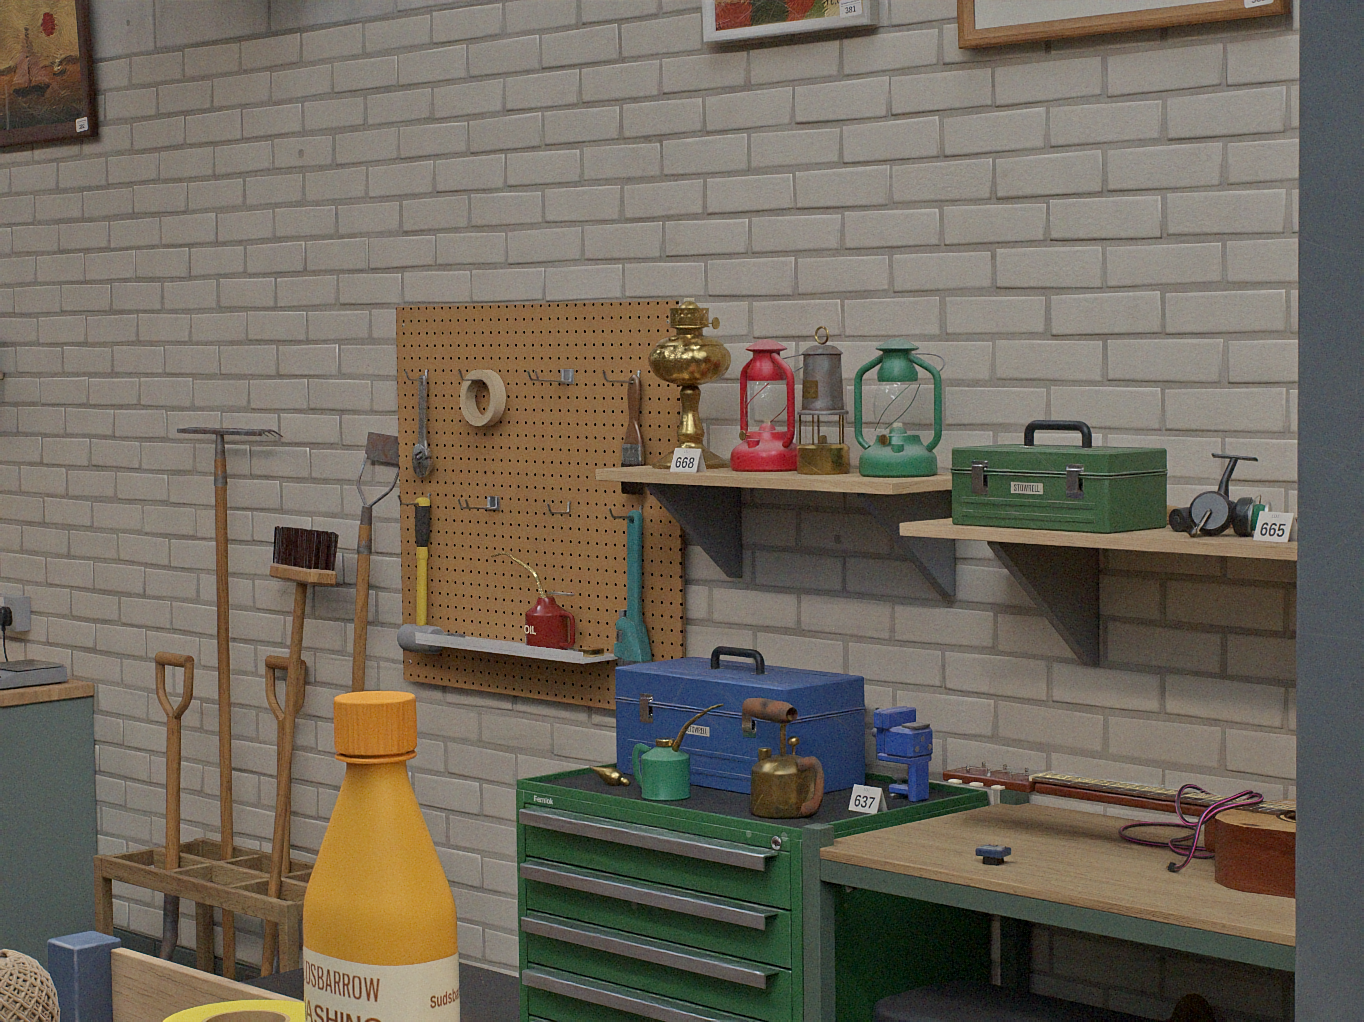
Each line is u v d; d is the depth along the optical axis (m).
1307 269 0.908
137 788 6.285
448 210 5.310
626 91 4.911
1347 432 0.901
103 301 6.261
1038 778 3.977
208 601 6.022
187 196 5.983
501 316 5.171
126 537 6.252
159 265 6.077
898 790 4.344
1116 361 4.139
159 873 5.687
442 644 5.211
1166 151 4.047
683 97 4.806
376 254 5.486
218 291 5.917
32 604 6.584
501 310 5.170
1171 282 4.056
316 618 5.724
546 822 4.427
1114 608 4.172
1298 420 0.915
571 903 4.446
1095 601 4.179
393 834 1.068
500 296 5.207
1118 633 4.167
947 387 4.395
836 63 4.528
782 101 4.625
